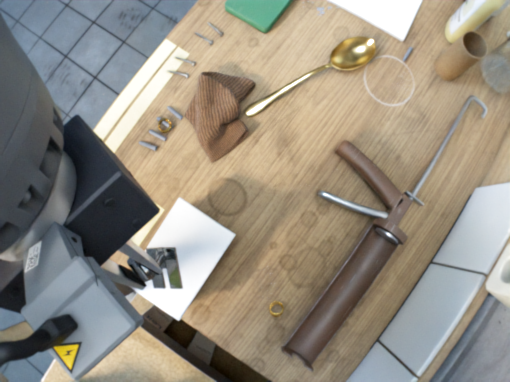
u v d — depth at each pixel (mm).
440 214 550
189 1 1493
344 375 533
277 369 535
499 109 562
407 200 513
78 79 1471
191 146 558
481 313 386
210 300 542
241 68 566
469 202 541
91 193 168
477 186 553
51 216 155
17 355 87
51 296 128
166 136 559
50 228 155
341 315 530
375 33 571
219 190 553
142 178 555
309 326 536
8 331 315
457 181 554
